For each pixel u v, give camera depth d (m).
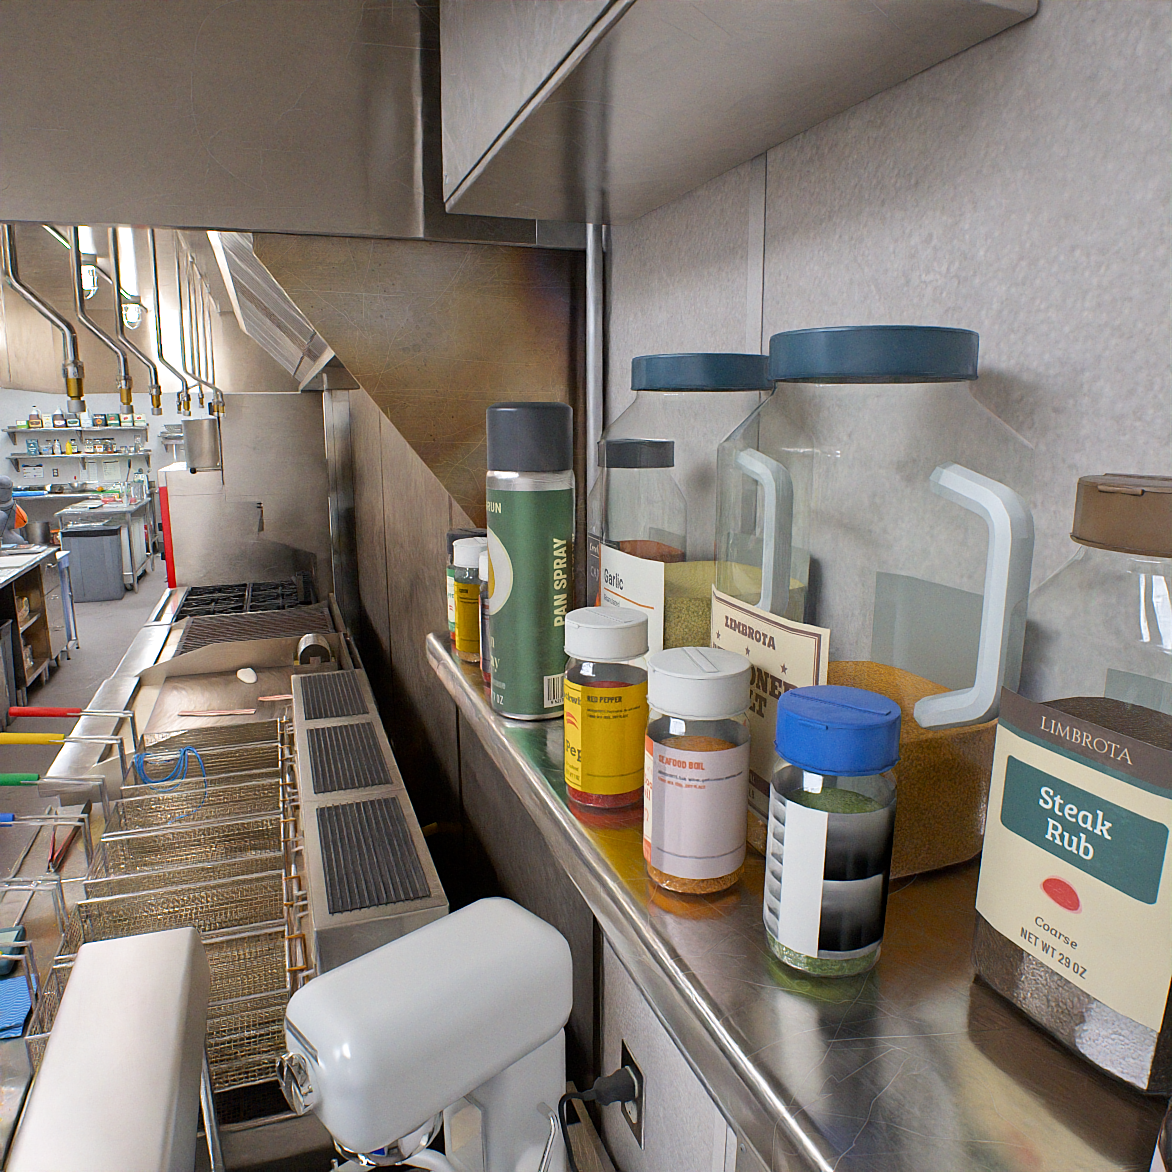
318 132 0.808
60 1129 0.680
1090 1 0.360
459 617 0.771
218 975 1.351
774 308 0.622
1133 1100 0.267
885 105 0.492
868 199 0.515
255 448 3.789
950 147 0.448
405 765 2.922
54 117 0.729
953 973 0.337
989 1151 0.250
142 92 0.749
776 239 0.612
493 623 0.629
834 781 0.366
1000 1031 0.303
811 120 0.541
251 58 0.775
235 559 4.812
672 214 0.763
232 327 5.550
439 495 1.939
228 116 0.778
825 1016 0.314
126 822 1.686
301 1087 0.776
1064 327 0.392
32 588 5.737
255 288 3.018
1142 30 0.339
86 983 0.871
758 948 0.357
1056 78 0.382
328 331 0.860
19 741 1.703
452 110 0.729
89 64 0.730
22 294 0.985
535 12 0.501
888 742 0.317
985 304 0.436
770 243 0.620
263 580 4.888
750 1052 0.297
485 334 0.917
